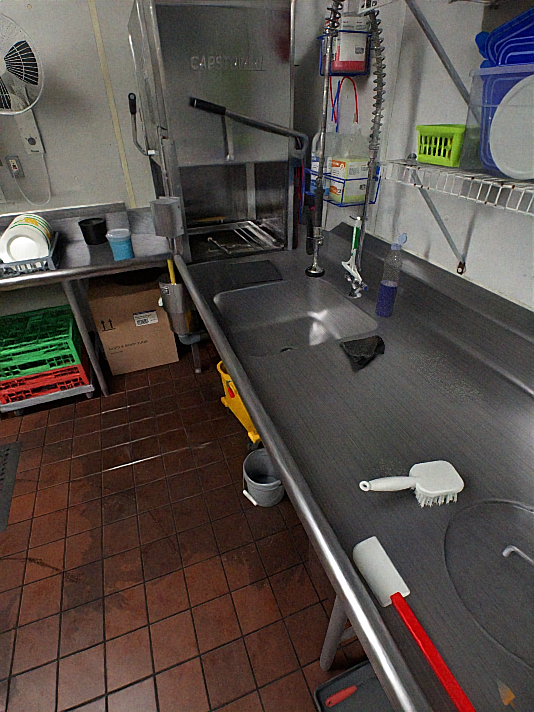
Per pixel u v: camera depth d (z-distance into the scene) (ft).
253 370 3.710
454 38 3.408
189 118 5.044
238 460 6.252
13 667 3.888
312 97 5.997
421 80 3.892
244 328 5.732
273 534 5.154
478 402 3.237
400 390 3.400
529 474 2.591
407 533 2.262
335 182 4.990
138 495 5.713
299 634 4.136
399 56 4.086
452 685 1.615
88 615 4.326
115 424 7.026
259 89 5.150
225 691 3.720
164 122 7.198
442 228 3.612
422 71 3.851
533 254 3.211
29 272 6.025
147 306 7.692
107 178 7.378
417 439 2.900
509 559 2.120
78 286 7.704
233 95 5.078
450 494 2.409
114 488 5.826
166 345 8.378
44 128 6.563
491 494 2.469
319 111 5.901
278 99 5.308
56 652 4.010
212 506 5.535
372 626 1.673
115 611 4.363
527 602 1.926
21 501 5.647
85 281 8.339
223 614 4.324
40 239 5.964
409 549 2.179
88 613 4.344
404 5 3.837
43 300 8.227
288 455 2.540
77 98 6.499
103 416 7.217
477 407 3.184
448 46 3.489
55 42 5.974
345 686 3.719
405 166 3.114
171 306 6.437
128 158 7.318
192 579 4.665
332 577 1.907
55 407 7.462
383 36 4.238
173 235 5.554
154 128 5.375
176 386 7.950
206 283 5.562
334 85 5.362
